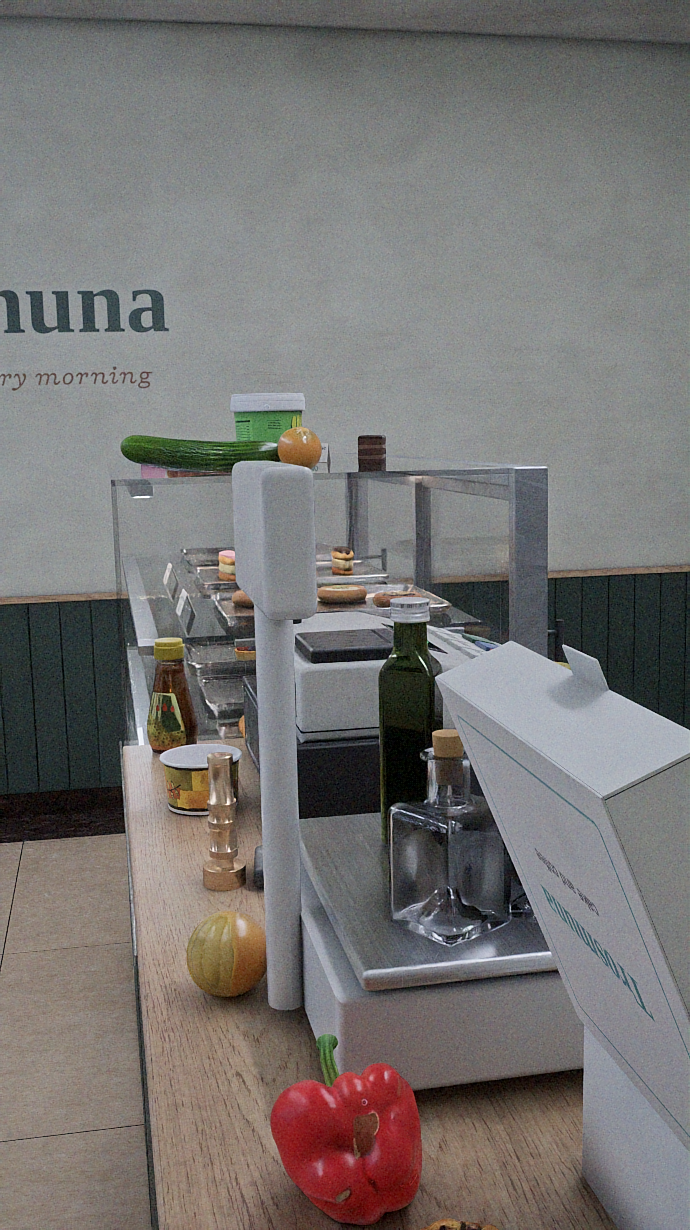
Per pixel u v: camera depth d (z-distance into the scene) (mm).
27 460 4260
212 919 964
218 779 1183
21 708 4371
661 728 480
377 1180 664
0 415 4220
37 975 3109
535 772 529
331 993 794
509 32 4326
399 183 4368
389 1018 785
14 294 4167
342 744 1324
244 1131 779
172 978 1002
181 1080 843
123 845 4082
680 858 455
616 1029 615
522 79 4398
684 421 4716
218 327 4320
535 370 4569
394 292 4423
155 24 4127
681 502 4763
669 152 4545
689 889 458
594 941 570
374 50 4281
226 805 1186
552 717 538
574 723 521
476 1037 799
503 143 4419
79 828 4268
